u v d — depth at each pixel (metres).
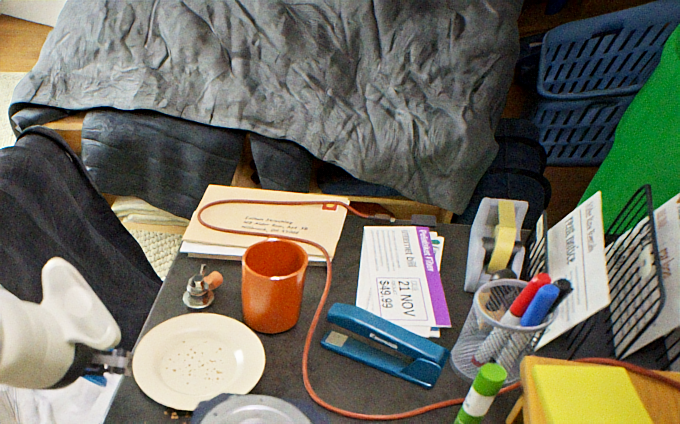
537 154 1.949
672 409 0.536
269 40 1.706
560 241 0.758
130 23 1.794
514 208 0.804
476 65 1.602
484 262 0.779
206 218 0.913
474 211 1.797
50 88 1.897
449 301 0.777
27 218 0.940
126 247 1.195
